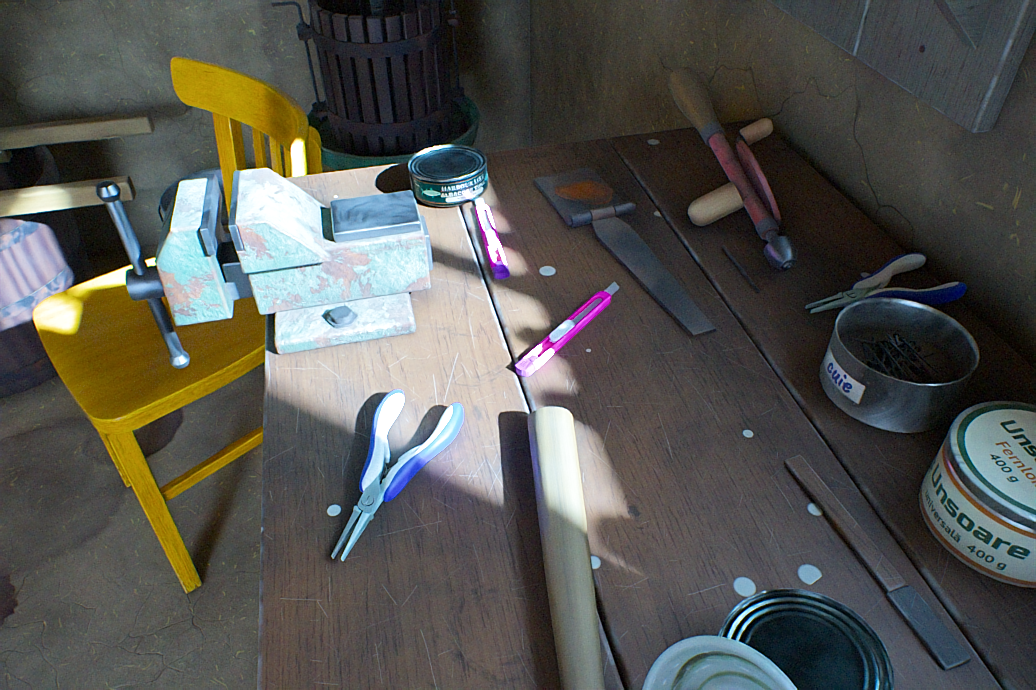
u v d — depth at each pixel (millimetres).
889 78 720
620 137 925
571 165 874
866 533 494
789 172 853
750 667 363
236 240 589
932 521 491
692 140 916
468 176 786
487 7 2063
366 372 617
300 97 2101
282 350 630
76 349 1213
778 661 394
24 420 1743
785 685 340
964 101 636
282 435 567
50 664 1305
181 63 1290
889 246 740
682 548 488
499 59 2164
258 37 1977
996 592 461
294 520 509
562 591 442
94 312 1295
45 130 1792
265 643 444
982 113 622
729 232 763
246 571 1435
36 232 1671
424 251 649
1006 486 445
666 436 560
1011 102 616
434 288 701
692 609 456
